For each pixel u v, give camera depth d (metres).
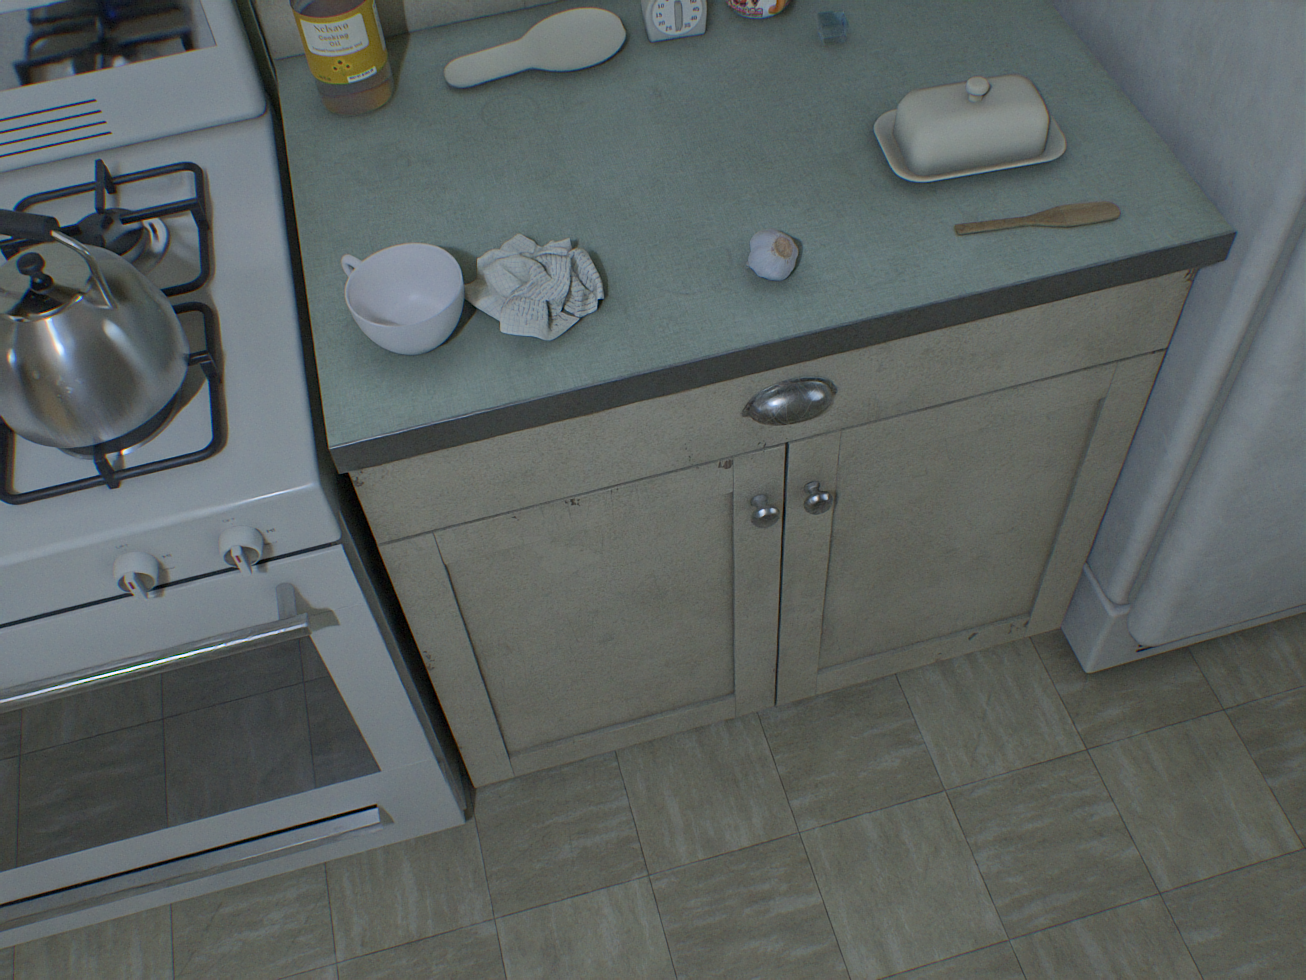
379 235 1.331
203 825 1.629
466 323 1.248
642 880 1.843
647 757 1.956
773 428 1.364
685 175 1.361
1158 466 1.591
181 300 1.351
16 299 1.112
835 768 1.929
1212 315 1.396
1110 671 1.999
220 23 1.416
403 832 1.817
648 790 1.924
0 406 1.149
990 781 1.902
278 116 1.607
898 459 1.485
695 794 1.916
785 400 1.307
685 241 1.300
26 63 1.390
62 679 1.230
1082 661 1.969
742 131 1.399
